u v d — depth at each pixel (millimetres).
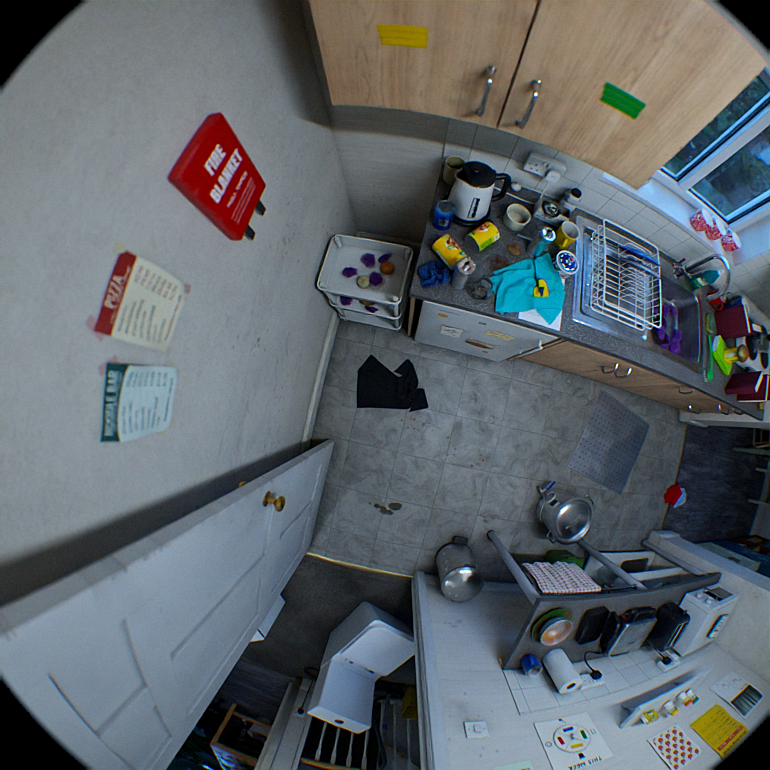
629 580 1200
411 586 1838
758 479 1855
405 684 1789
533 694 765
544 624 933
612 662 878
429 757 468
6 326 151
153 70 192
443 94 480
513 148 868
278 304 1065
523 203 1057
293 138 740
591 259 1049
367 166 1183
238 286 772
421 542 1879
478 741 533
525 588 1166
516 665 953
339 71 441
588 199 981
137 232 367
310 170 942
